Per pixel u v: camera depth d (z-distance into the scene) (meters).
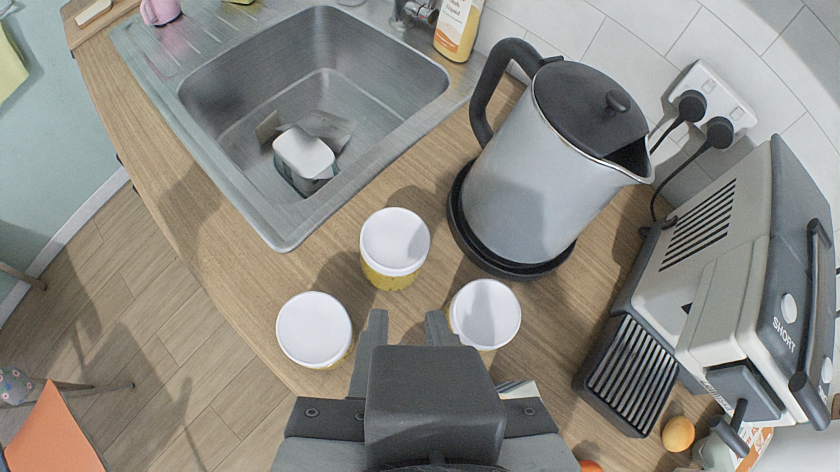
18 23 0.464
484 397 0.075
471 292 0.328
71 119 0.871
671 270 0.332
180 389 1.008
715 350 0.190
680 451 0.350
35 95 0.670
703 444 0.326
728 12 0.273
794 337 0.148
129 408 0.921
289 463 0.070
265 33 0.573
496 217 0.361
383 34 0.598
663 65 0.391
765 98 0.302
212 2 0.602
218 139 0.640
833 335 0.156
